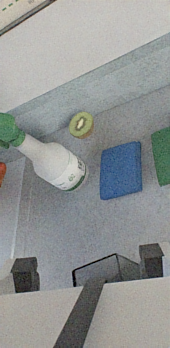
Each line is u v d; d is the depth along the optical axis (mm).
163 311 101
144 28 562
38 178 761
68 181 646
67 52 604
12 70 641
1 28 472
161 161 581
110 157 649
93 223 622
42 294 116
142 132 653
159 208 561
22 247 695
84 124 704
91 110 740
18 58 616
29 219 720
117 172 623
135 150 627
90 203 647
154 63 626
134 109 691
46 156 609
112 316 101
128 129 676
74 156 656
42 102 712
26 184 775
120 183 608
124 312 102
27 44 589
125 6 527
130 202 598
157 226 549
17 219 740
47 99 704
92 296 105
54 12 536
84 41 584
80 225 637
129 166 614
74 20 549
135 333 93
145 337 91
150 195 582
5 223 754
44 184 742
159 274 154
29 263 159
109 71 638
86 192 665
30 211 729
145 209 575
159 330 93
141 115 673
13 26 461
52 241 658
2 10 449
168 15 541
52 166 613
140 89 685
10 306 111
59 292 116
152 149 602
